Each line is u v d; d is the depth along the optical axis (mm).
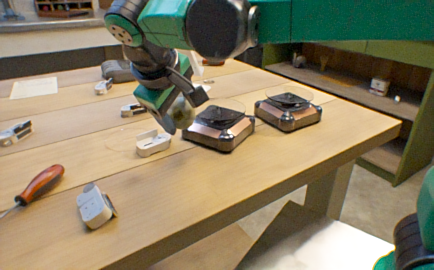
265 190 411
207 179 428
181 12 232
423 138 1715
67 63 2451
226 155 485
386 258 294
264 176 435
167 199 390
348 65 2323
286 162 467
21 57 2255
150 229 344
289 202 614
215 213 368
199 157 480
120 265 311
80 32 1824
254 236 1451
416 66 1916
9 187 411
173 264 1058
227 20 213
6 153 489
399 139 2096
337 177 639
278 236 534
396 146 2010
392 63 2041
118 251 316
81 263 303
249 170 448
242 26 212
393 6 193
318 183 680
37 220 356
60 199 389
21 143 518
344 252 503
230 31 216
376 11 198
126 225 349
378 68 2128
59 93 736
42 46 1740
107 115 622
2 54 1649
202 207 377
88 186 380
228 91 749
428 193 225
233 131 495
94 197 360
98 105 669
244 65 964
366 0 198
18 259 307
